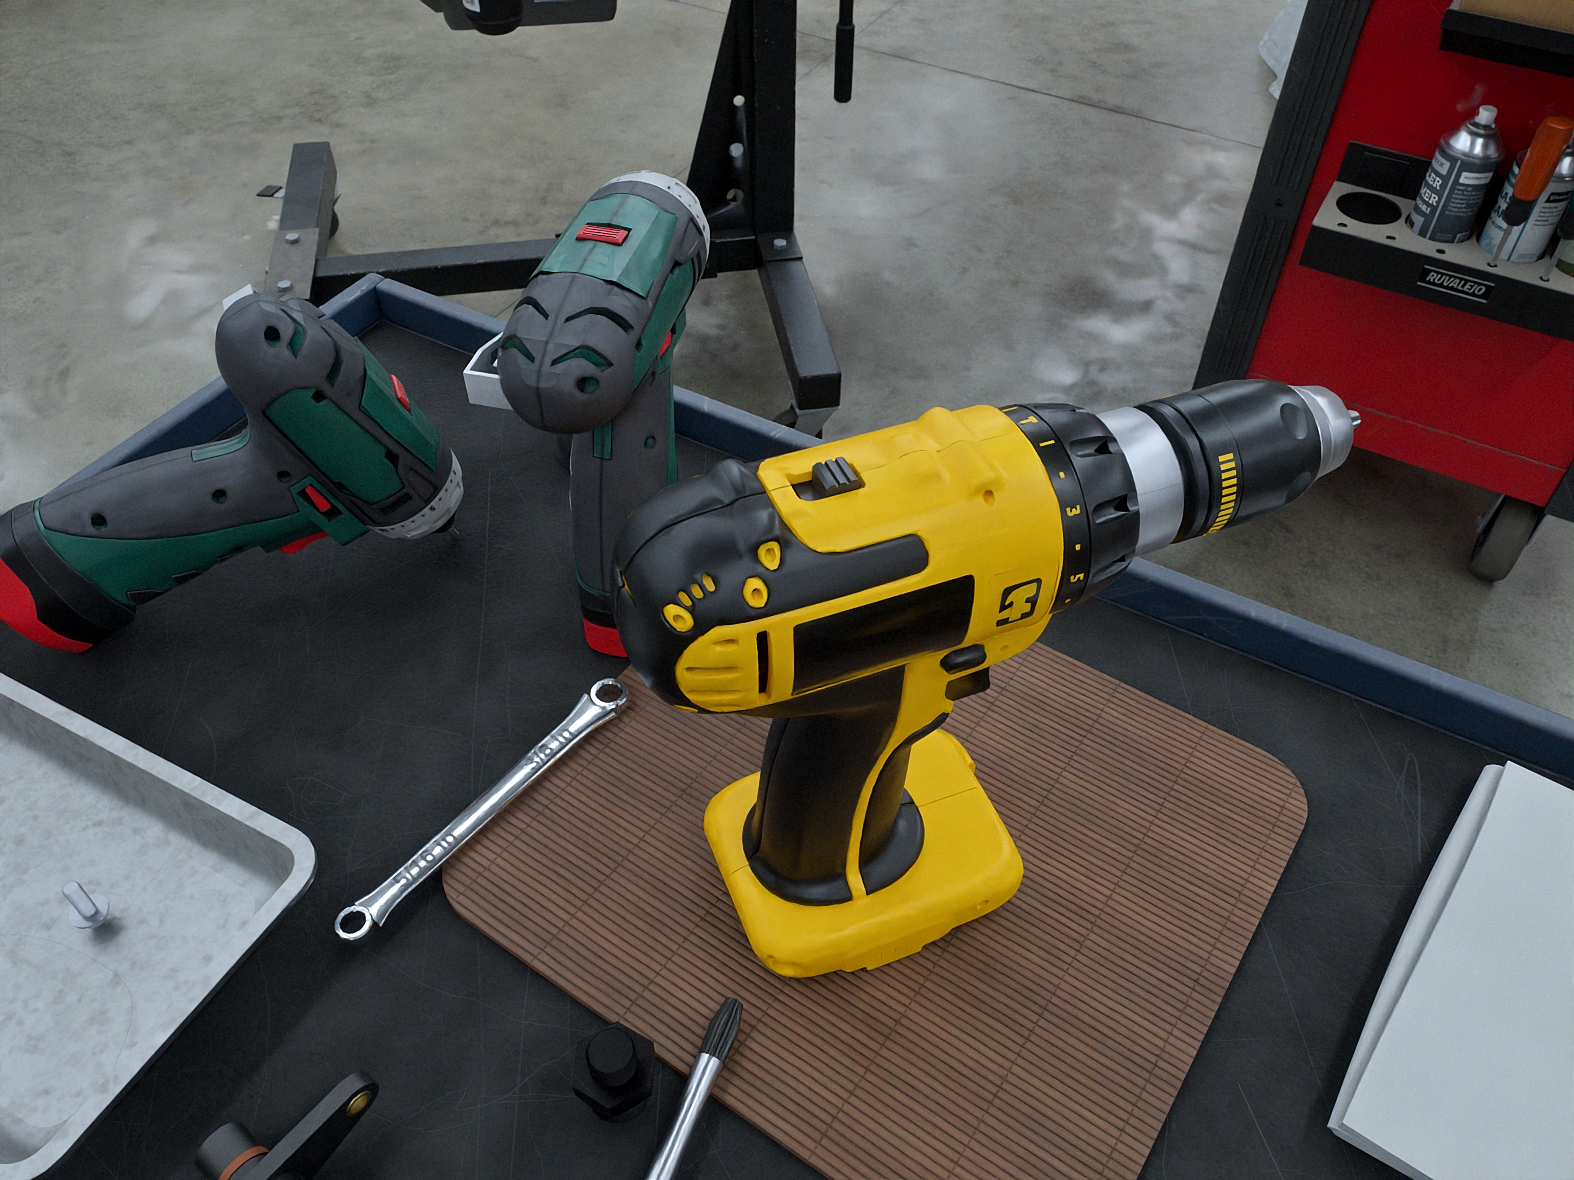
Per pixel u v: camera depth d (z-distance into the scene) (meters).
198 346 2.166
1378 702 0.553
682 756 0.524
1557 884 0.469
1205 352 1.737
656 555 0.321
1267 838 0.500
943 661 0.377
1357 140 1.469
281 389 0.497
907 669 0.373
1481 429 1.616
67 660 0.560
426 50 2.979
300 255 2.025
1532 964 0.448
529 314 0.433
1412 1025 0.433
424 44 3.001
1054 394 2.103
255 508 0.538
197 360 2.139
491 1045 0.442
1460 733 0.541
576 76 2.894
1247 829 0.503
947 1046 0.440
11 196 2.500
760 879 0.449
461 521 0.625
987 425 0.352
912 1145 0.417
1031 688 0.551
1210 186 2.583
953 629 0.350
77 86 2.830
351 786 0.516
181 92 2.816
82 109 2.755
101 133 2.681
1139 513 0.358
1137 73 2.939
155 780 0.481
